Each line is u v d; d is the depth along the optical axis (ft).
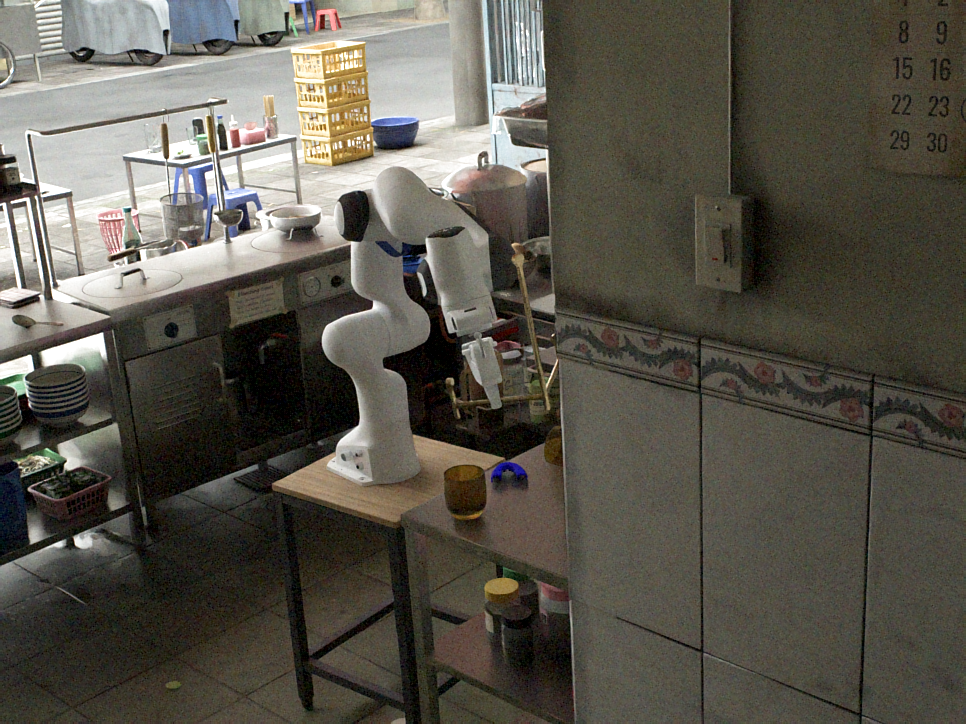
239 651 11.646
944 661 5.494
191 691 11.110
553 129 6.105
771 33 5.207
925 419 5.221
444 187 16.467
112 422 13.145
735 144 5.464
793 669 6.054
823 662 5.925
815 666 5.962
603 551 6.674
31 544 12.647
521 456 9.163
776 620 6.040
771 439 5.769
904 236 5.070
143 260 14.731
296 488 10.049
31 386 12.727
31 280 23.465
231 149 25.700
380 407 9.878
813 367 5.505
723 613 6.246
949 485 5.245
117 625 12.184
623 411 6.311
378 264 9.424
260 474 15.091
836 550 5.703
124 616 12.331
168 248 14.971
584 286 6.251
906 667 5.630
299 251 14.626
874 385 5.338
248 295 14.024
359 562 13.036
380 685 11.026
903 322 5.177
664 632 6.547
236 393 15.130
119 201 29.062
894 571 5.533
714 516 6.113
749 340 5.697
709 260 5.564
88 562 13.373
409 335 9.823
